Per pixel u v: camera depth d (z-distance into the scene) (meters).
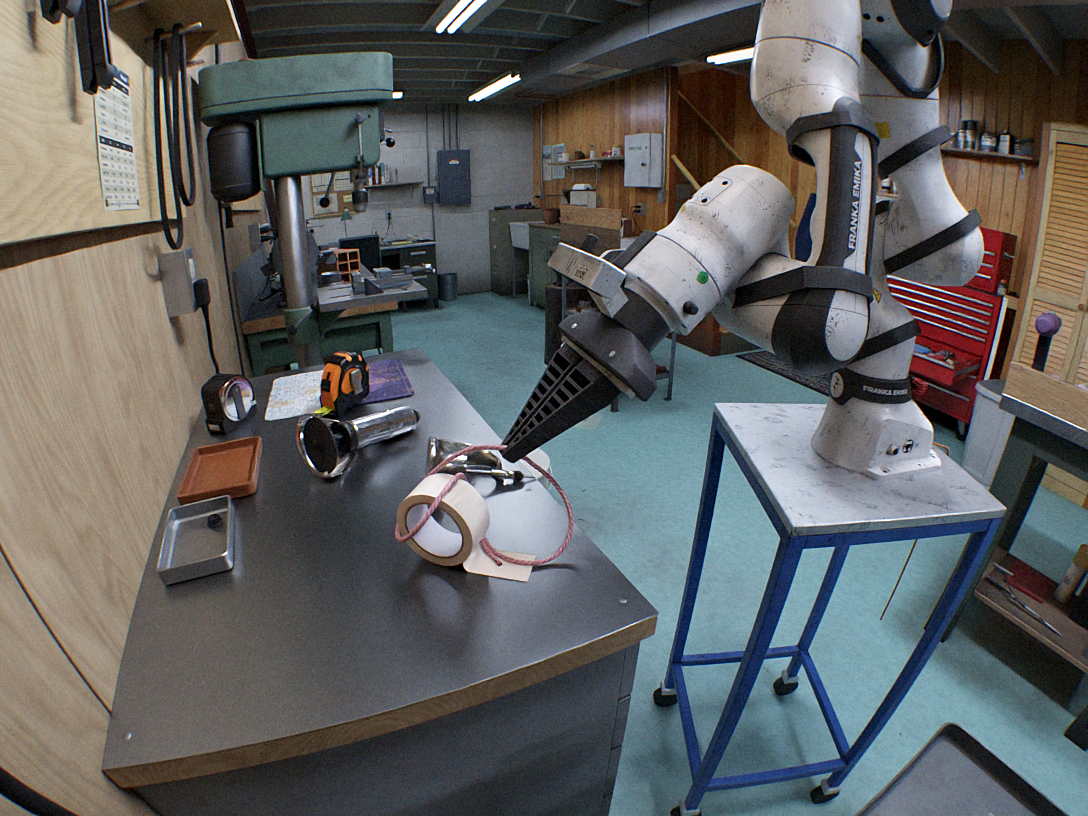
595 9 2.517
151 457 0.563
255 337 1.584
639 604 0.449
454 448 0.637
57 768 0.203
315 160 1.113
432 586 0.471
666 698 1.251
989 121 2.233
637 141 3.946
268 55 2.760
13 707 0.186
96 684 0.292
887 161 0.507
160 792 0.290
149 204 0.586
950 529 0.581
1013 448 1.077
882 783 0.958
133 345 0.549
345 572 0.484
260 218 2.610
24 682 0.205
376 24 2.405
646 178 3.973
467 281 6.312
